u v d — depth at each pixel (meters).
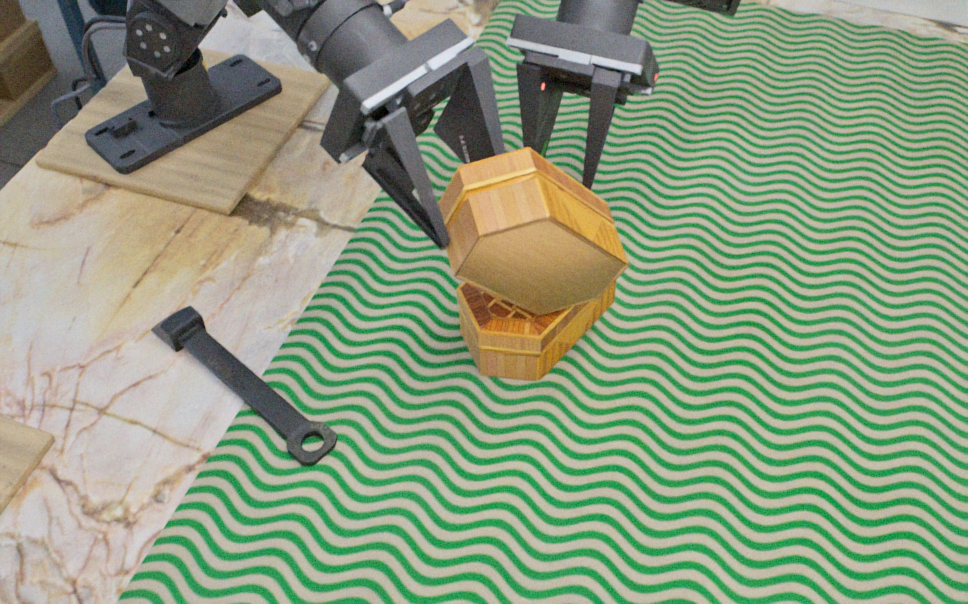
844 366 0.758
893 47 1.038
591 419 0.728
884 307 0.797
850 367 0.758
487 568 0.651
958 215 0.867
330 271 0.832
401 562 0.654
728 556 0.654
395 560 0.655
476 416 0.731
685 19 1.076
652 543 0.661
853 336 0.778
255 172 0.905
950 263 0.829
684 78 1.005
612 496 0.685
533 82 0.693
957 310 0.794
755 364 0.761
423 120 0.647
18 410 0.741
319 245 0.854
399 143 0.588
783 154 0.925
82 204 0.892
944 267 0.826
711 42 1.046
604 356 0.767
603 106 0.682
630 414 0.731
